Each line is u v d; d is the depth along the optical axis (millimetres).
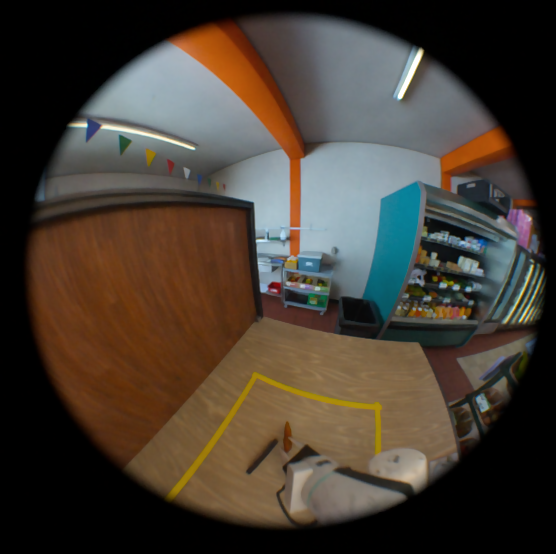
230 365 530
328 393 392
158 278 270
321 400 366
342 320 1157
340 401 346
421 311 993
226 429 231
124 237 163
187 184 2292
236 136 1204
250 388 424
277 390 423
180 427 175
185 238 345
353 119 776
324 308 2035
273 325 846
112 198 101
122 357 133
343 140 1255
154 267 256
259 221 2367
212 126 876
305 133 1221
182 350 339
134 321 192
